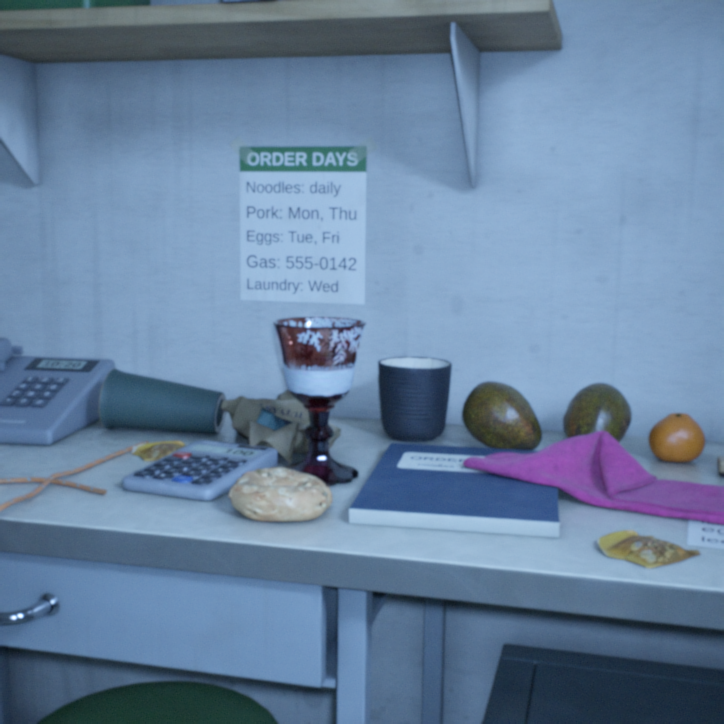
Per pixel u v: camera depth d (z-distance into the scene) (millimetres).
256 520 865
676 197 1161
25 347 1404
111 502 914
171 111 1296
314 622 815
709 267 1164
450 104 1207
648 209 1170
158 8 1030
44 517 868
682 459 1076
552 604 754
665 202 1164
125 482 949
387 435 1197
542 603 756
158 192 1318
